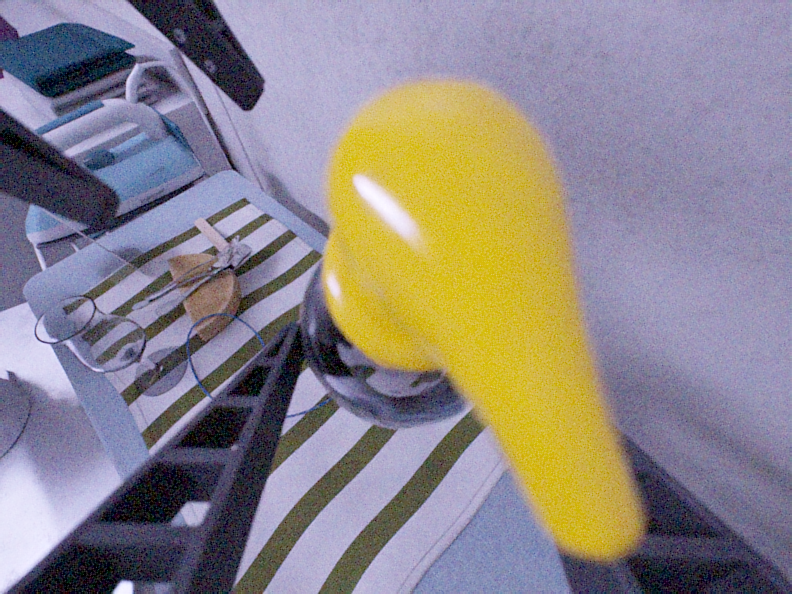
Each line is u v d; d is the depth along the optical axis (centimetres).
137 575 5.8
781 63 16.6
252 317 43.4
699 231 23.6
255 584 28.7
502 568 28.4
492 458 32.8
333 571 28.9
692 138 20.6
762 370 26.9
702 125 20.0
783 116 17.6
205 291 42.6
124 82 67.7
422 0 26.6
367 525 30.5
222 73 10.3
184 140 56.9
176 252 50.5
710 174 21.2
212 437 7.4
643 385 36.9
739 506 38.9
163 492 6.4
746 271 23.2
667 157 22.1
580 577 5.6
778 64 16.7
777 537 37.9
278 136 59.6
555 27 21.8
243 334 42.1
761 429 30.4
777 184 19.4
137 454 35.1
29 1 114.3
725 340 27.3
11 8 111.2
